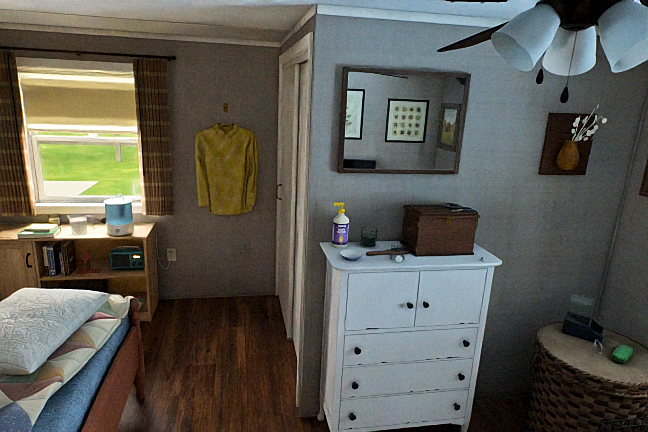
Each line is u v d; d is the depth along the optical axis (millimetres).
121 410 2142
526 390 2782
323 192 2183
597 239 2567
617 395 1929
